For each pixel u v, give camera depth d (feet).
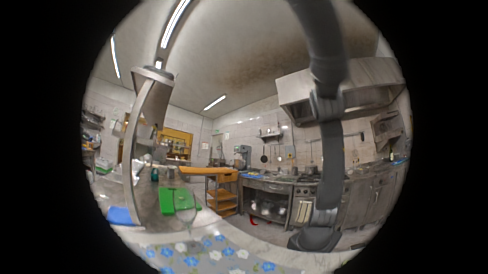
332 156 0.615
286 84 3.934
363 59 1.197
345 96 3.374
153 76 0.797
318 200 0.627
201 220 1.018
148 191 1.187
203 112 11.758
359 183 1.504
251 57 4.477
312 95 0.663
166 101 1.489
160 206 0.937
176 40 2.669
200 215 1.157
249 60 4.697
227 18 2.178
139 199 0.731
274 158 6.660
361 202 1.070
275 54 4.110
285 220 3.138
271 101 8.006
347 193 1.748
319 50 0.229
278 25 2.405
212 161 8.344
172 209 0.981
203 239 0.596
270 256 0.384
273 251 0.459
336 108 0.533
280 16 1.925
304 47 3.224
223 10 1.749
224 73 5.727
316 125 5.199
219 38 3.210
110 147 2.531
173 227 0.608
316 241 0.392
